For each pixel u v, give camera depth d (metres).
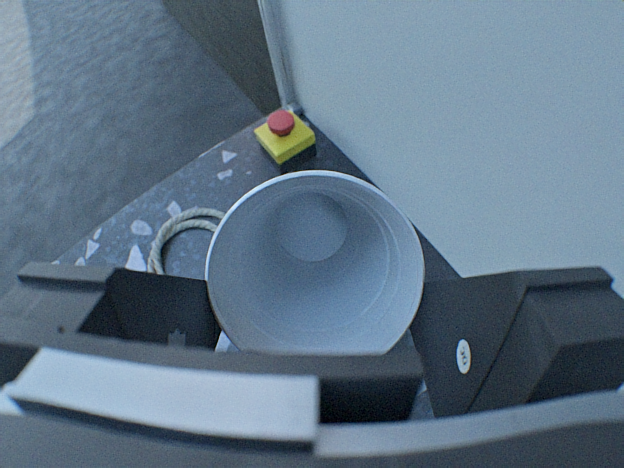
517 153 0.235
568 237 0.229
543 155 0.212
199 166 0.560
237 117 1.718
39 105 2.106
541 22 0.152
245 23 1.113
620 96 0.138
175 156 1.649
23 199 1.684
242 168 0.548
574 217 0.213
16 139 1.964
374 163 0.471
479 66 0.216
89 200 1.600
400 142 0.380
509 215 0.285
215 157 0.565
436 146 0.326
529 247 0.282
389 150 0.413
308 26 0.383
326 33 0.362
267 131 0.506
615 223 0.180
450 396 0.088
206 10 1.434
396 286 0.136
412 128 0.343
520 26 0.165
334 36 0.353
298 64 0.478
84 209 1.579
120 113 1.872
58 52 2.458
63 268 0.059
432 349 0.107
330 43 0.370
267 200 0.128
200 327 0.111
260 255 0.181
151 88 1.936
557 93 0.171
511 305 0.061
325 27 0.355
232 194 0.528
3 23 2.977
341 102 0.443
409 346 0.407
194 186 0.543
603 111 0.150
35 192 1.692
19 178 1.773
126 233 0.519
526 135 0.217
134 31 2.356
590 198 0.191
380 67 0.322
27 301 0.052
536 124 0.202
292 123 0.476
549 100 0.180
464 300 0.084
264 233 0.193
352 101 0.416
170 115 1.792
